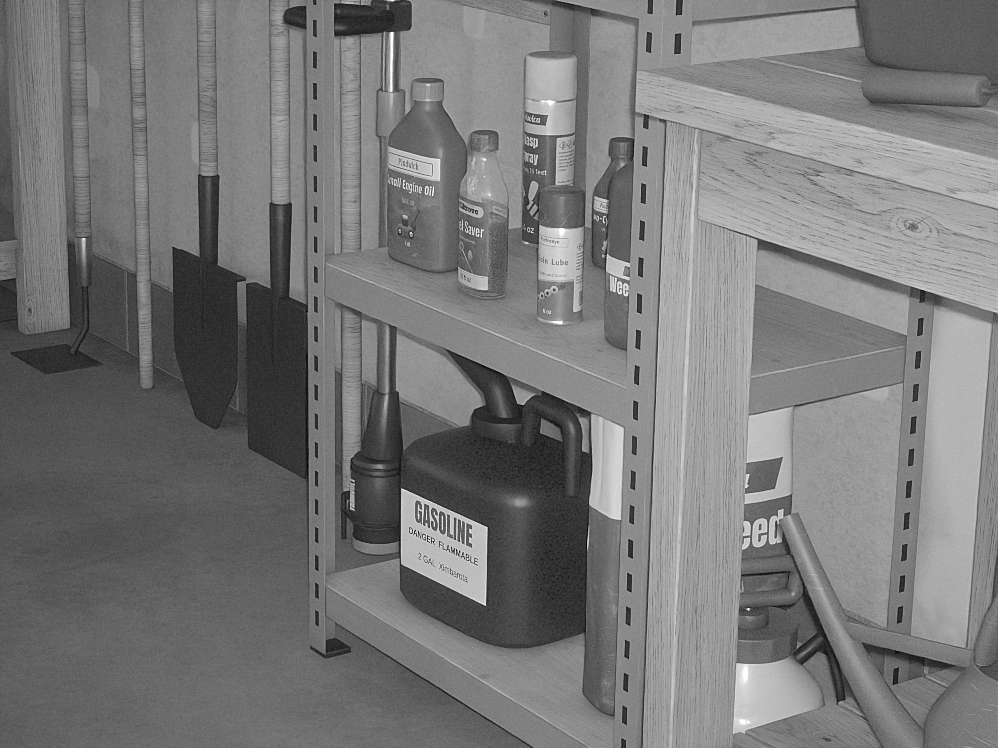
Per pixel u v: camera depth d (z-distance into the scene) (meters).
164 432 4.028
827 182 2.055
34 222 4.505
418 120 2.949
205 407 4.062
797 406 2.955
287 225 3.773
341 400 3.848
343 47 3.520
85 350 4.468
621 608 2.605
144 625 3.258
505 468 2.929
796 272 2.919
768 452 2.752
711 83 2.130
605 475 2.697
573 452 2.902
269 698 3.045
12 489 3.752
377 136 3.646
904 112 2.019
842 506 2.916
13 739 2.921
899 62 2.205
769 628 2.546
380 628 3.038
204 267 3.984
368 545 3.418
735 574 2.345
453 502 2.956
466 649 2.951
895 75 2.021
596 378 2.583
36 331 4.563
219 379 4.005
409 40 3.534
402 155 2.974
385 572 3.184
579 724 2.756
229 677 3.103
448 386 3.591
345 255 3.052
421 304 2.849
